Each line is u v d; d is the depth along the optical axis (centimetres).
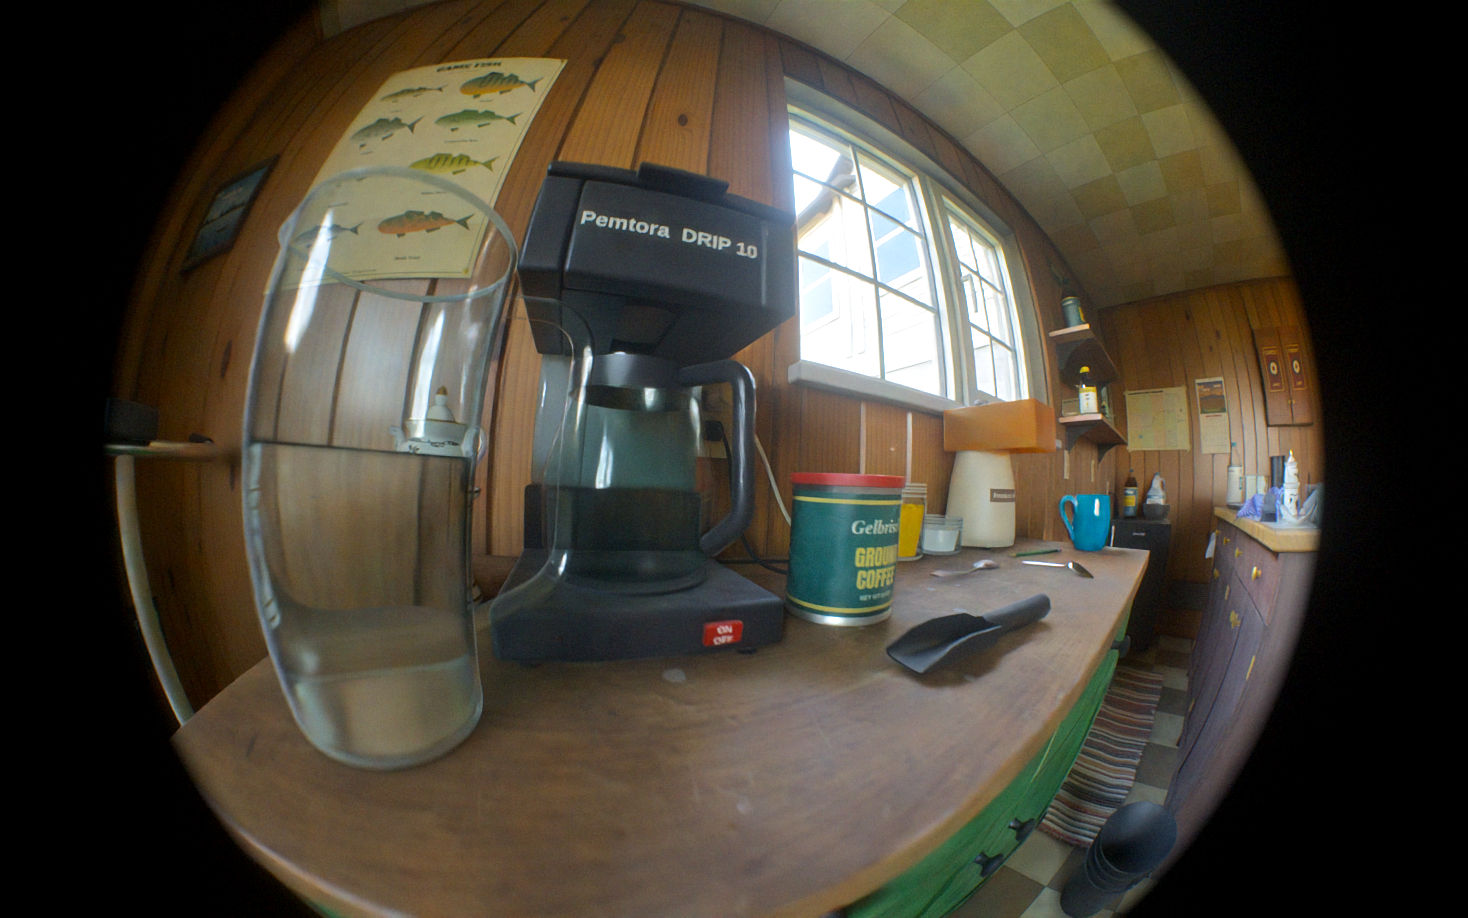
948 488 73.9
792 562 31.7
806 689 18.1
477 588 26.1
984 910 22.0
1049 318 110.7
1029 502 92.7
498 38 36.2
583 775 10.4
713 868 6.6
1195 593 83.8
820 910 5.3
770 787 10.5
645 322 27.5
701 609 21.1
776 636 22.7
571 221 18.5
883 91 78.6
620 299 22.2
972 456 61.5
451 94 35.1
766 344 57.4
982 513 58.1
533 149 43.3
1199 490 93.7
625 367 23.2
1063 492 108.1
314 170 25.3
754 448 21.3
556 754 11.3
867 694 17.0
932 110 82.0
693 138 53.4
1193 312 84.2
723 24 58.1
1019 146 80.0
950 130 88.7
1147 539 112.3
